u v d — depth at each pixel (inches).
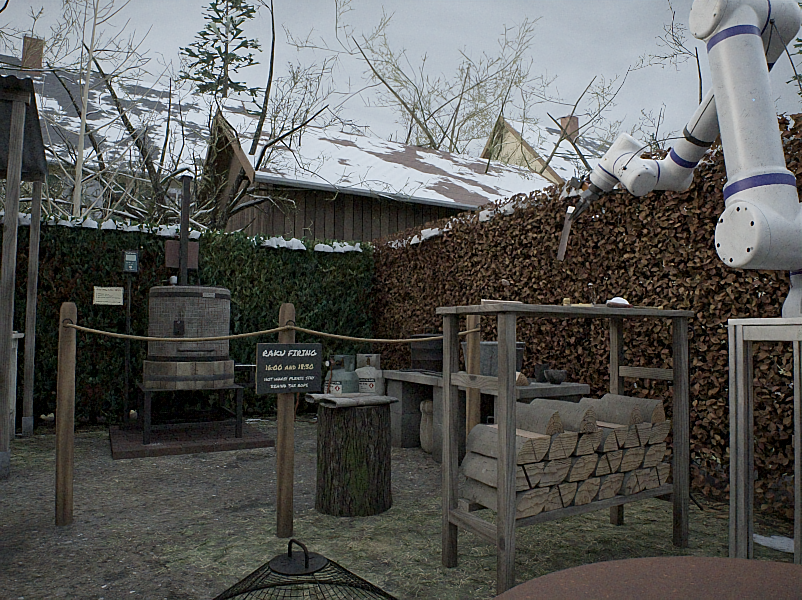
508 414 65.24
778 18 54.76
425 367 155.33
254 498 103.95
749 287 96.88
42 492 104.45
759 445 95.03
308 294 209.77
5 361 112.87
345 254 219.02
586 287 132.55
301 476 121.53
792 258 49.78
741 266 50.74
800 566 31.03
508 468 64.90
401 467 130.76
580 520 93.35
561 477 71.08
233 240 197.13
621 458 76.87
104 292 161.28
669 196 112.13
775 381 94.47
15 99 115.53
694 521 91.91
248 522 91.33
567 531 88.12
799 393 59.16
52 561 73.04
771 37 56.04
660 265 118.71
